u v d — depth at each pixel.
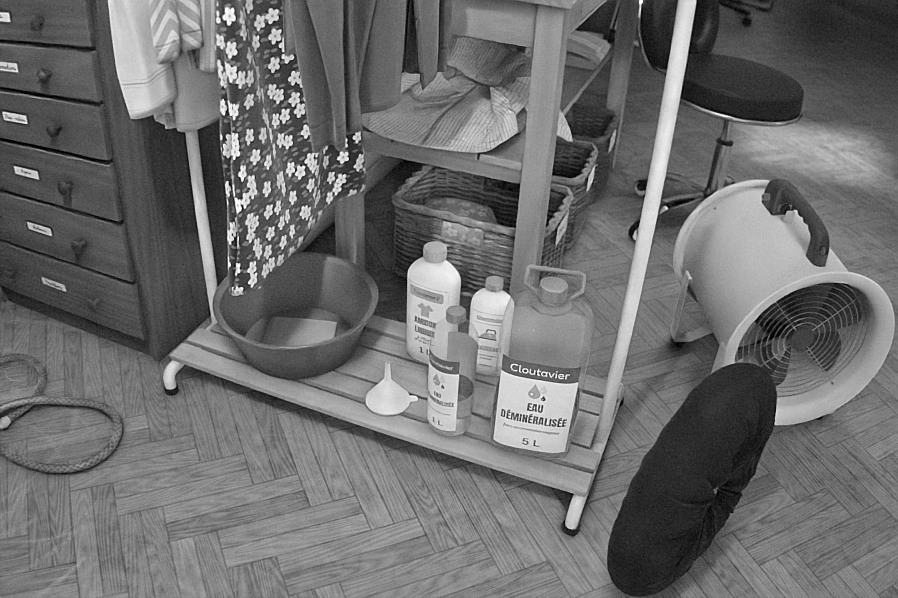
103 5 1.240
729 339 1.396
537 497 1.423
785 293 1.339
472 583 1.261
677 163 2.688
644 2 1.992
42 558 1.227
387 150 1.749
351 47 1.063
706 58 2.091
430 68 1.351
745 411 1.078
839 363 1.534
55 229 1.561
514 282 1.789
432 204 2.101
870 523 1.367
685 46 1.024
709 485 1.053
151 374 1.651
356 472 1.456
